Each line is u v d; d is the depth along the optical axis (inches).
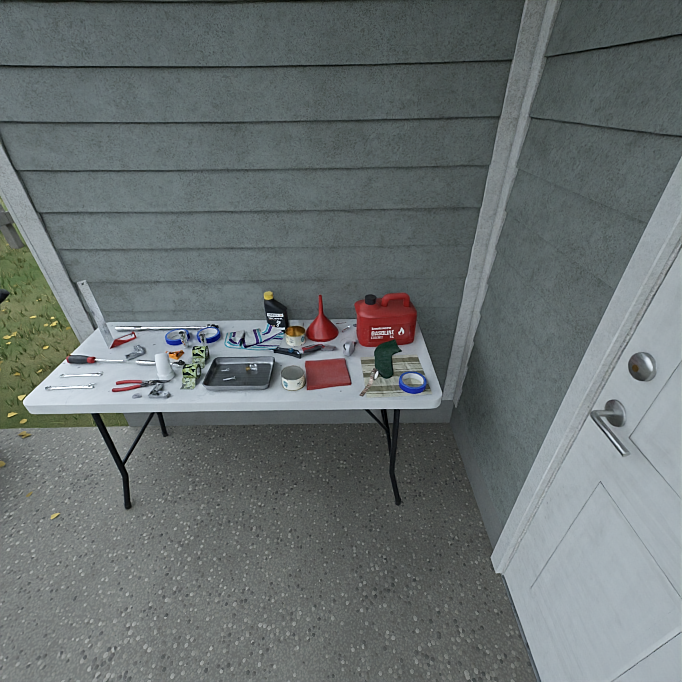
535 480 45.93
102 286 64.58
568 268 39.88
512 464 53.59
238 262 61.81
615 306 32.27
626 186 31.72
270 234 58.95
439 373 75.90
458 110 49.25
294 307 66.63
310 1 43.43
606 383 34.93
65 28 44.86
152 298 65.74
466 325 68.63
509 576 56.16
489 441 61.16
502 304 56.11
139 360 57.29
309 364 55.99
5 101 49.01
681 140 27.12
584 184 36.90
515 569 54.15
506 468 55.26
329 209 56.54
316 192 55.28
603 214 34.71
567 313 39.66
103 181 54.62
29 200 55.79
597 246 35.22
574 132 38.93
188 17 44.21
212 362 55.71
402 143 51.58
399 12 43.92
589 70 36.66
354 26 44.55
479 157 52.51
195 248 60.60
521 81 47.29
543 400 44.62
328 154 52.27
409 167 53.53
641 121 30.13
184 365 53.58
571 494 40.55
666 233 27.35
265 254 61.09
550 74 43.24
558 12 41.79
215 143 51.61
